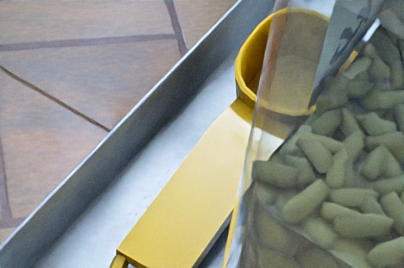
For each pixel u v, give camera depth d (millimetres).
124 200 417
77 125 1061
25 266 384
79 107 1077
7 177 1007
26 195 996
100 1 1185
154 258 385
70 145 1043
